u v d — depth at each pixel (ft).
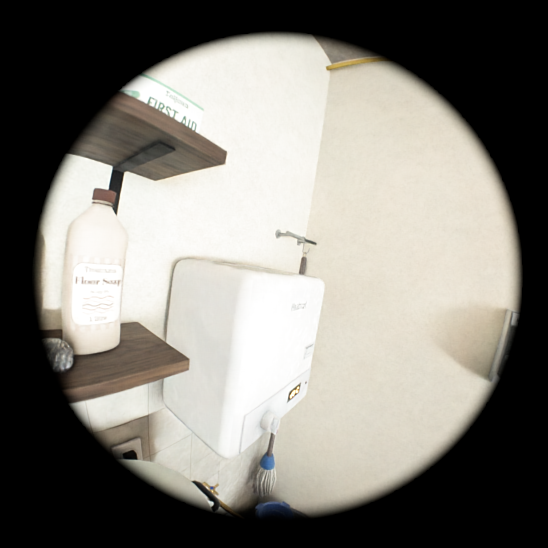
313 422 3.299
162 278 1.644
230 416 1.231
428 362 2.484
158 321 1.669
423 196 2.579
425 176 2.562
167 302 1.712
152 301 1.603
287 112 2.558
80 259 0.859
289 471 3.491
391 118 2.785
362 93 3.012
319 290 1.932
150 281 1.566
